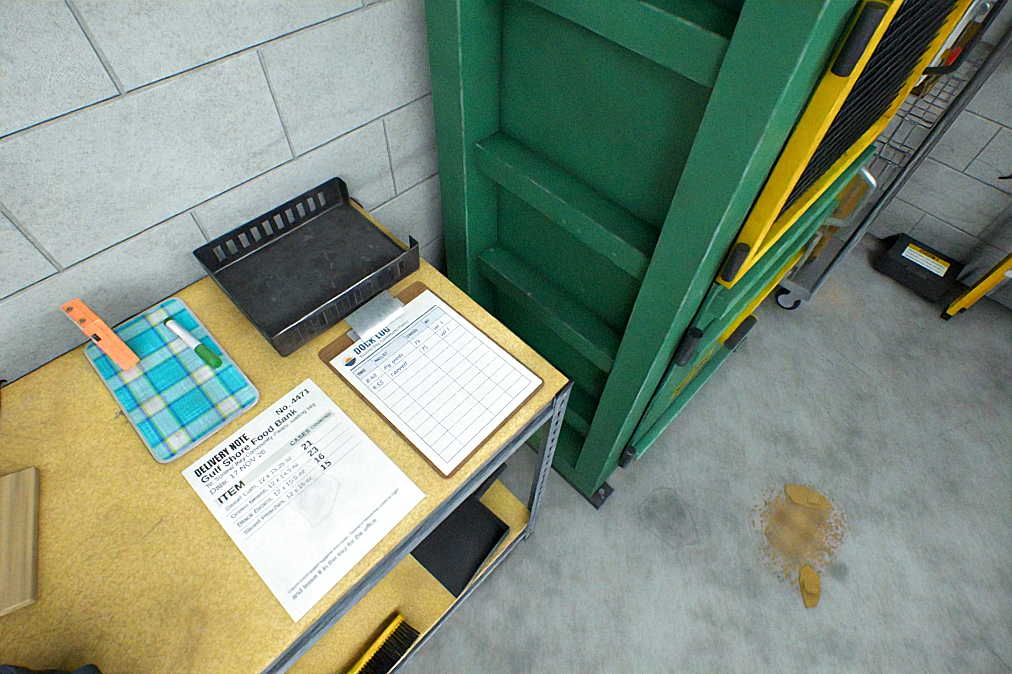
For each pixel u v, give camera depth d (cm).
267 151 93.4
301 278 96.6
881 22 56.1
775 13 53.3
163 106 77.3
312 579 68.1
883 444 182.9
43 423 78.7
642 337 98.9
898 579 157.5
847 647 146.5
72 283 82.6
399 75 104.3
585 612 148.5
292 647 67.2
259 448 77.9
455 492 79.3
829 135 81.8
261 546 70.1
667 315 90.5
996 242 212.2
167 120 78.8
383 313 91.0
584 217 95.9
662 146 84.1
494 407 83.1
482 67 95.8
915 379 199.2
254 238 98.3
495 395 84.4
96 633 63.7
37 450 76.3
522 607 148.5
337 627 129.7
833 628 149.1
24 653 62.2
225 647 63.5
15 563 66.4
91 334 76.0
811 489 172.3
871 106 96.7
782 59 55.2
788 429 184.6
